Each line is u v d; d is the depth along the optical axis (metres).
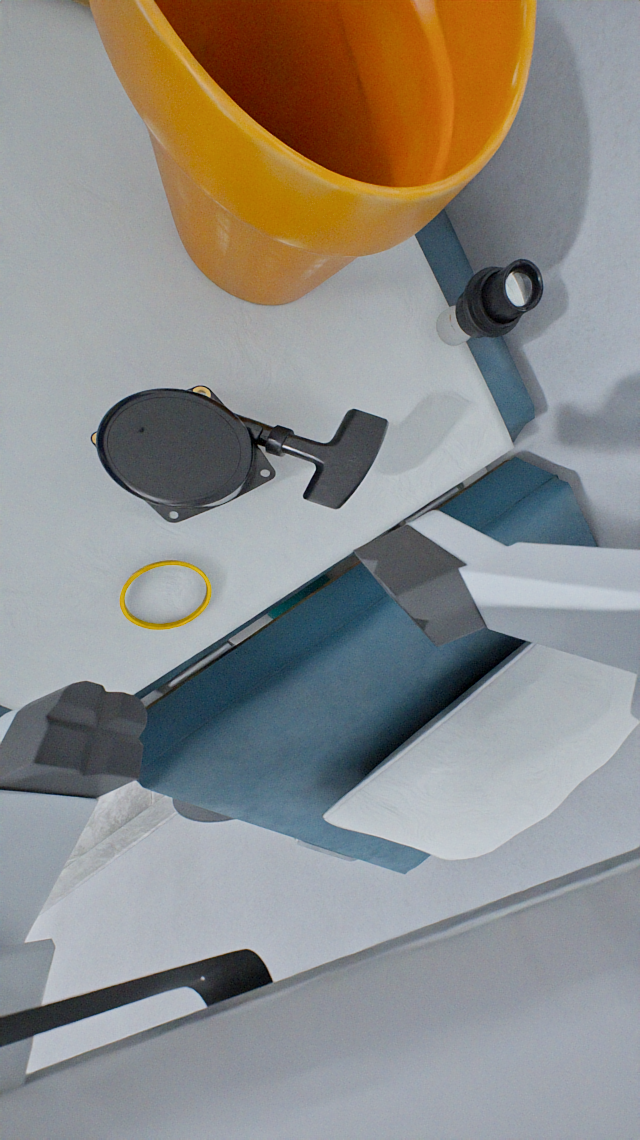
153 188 0.193
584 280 0.274
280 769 0.369
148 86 0.106
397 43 0.145
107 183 0.186
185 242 0.192
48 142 0.175
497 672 0.385
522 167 0.246
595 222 0.244
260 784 0.365
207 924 0.761
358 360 0.260
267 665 0.363
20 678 0.249
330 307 0.242
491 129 0.131
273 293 0.205
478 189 0.272
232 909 0.760
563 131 0.221
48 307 0.194
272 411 0.250
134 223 0.195
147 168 0.189
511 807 0.373
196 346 0.223
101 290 0.199
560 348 0.327
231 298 0.221
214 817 0.825
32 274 0.188
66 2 0.163
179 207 0.163
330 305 0.241
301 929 0.669
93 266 0.195
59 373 0.204
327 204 0.122
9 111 0.168
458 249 0.266
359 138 0.175
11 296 0.188
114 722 0.061
